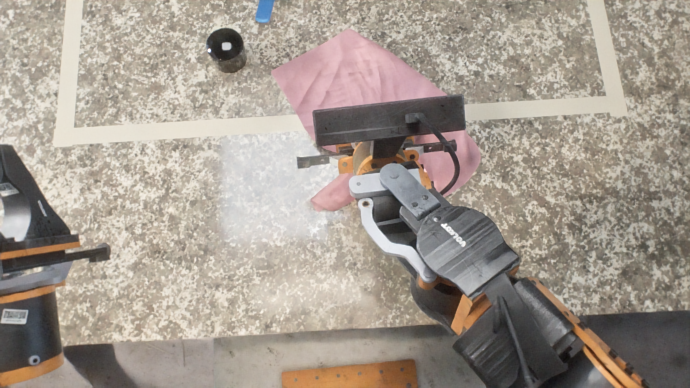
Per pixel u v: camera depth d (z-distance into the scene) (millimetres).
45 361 329
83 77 707
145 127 688
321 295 632
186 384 1297
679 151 681
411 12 733
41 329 329
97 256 409
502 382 367
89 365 1308
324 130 419
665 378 1302
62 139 683
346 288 635
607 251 647
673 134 687
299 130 687
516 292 365
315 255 645
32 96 699
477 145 682
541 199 664
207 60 714
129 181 669
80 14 731
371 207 436
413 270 470
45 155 678
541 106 696
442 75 708
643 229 654
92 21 729
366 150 521
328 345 867
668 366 1309
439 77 707
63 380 1299
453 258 387
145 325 623
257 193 665
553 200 663
